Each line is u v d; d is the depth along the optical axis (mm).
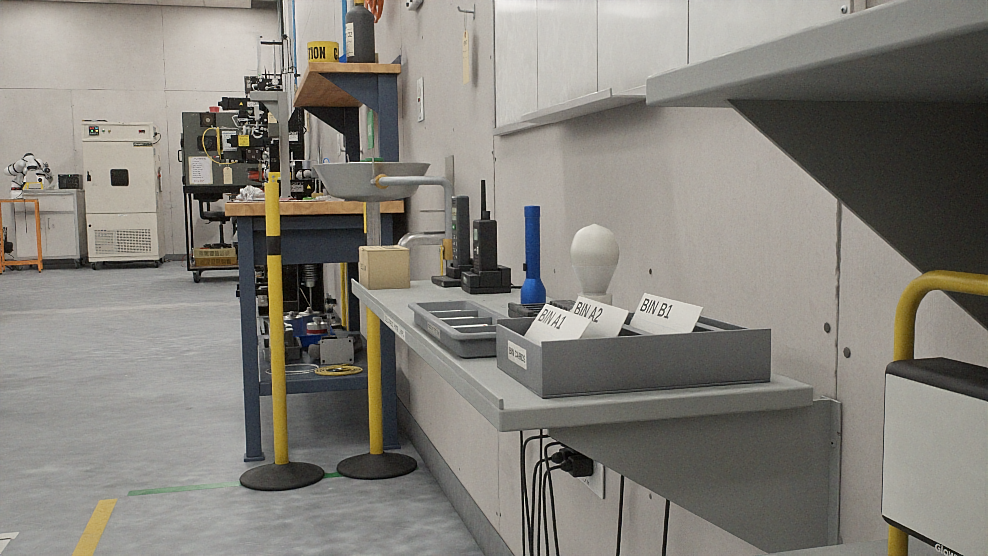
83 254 11895
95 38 12330
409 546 2265
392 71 2988
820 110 561
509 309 1288
